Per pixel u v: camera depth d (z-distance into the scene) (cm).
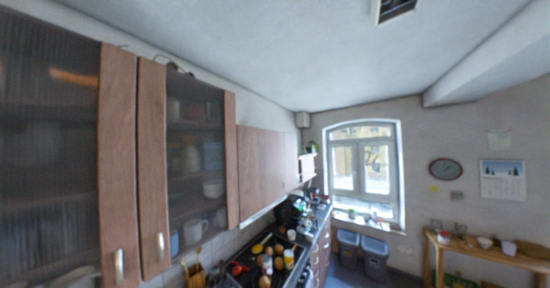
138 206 42.6
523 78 79.8
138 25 57.9
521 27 52.4
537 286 100.7
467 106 130.9
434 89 126.7
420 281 149.2
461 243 115.4
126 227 39.2
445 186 141.2
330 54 84.9
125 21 55.4
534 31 48.2
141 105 43.7
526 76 77.1
